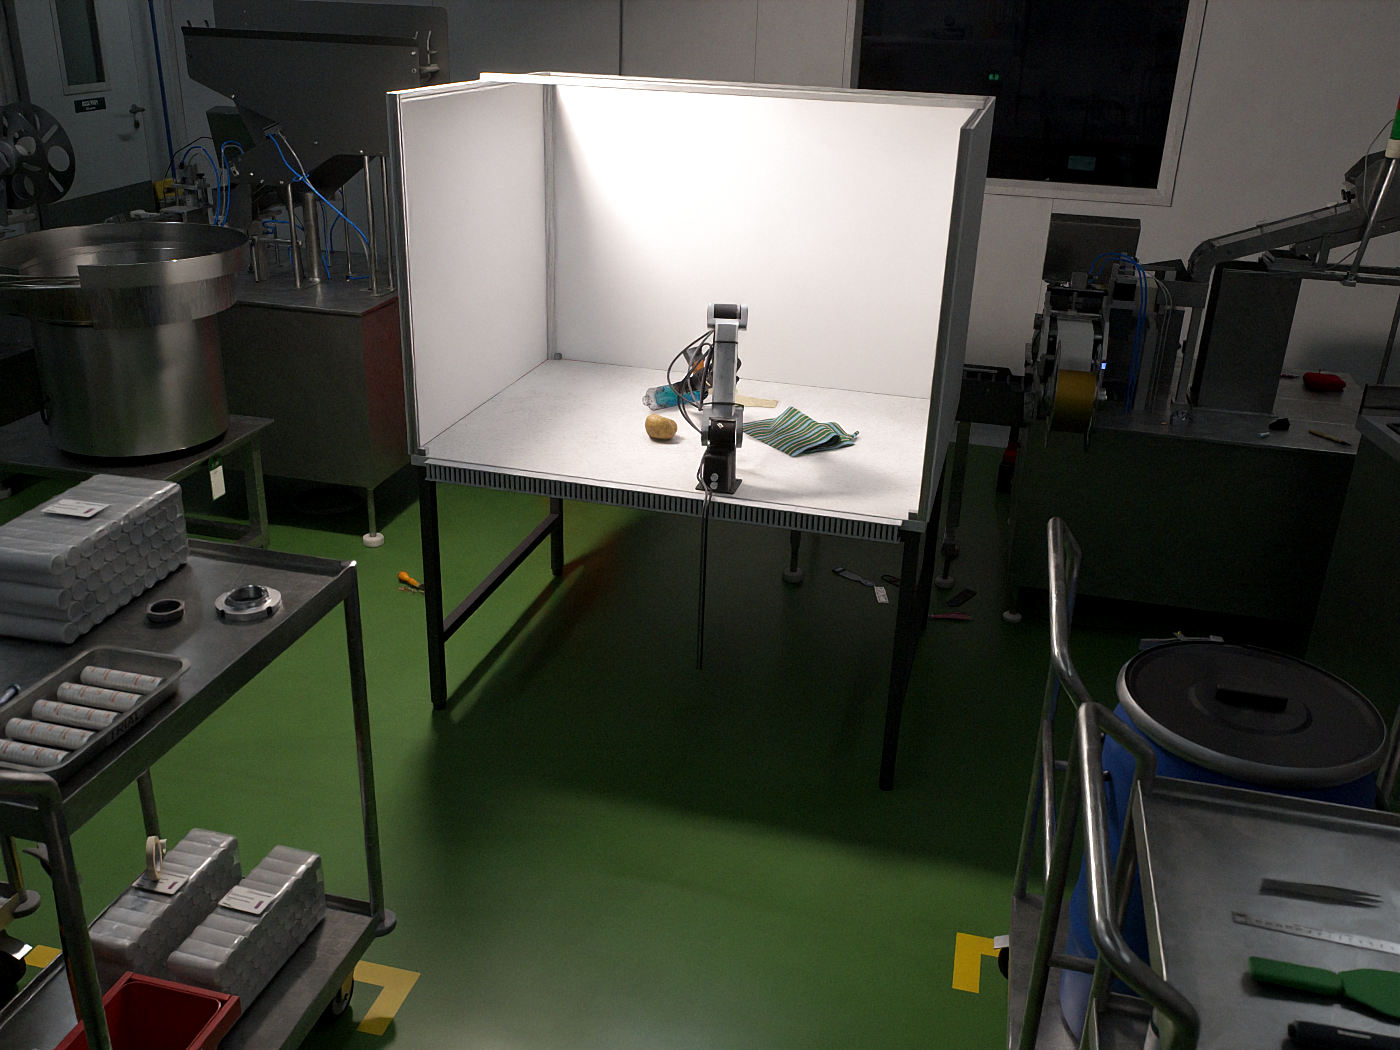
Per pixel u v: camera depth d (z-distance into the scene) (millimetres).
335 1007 2243
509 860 2693
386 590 3856
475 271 3173
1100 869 1201
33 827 1403
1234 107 4654
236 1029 2021
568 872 2663
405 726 3160
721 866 2699
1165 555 3603
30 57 5933
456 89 2906
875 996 2365
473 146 3068
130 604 1889
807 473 2933
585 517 4440
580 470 2898
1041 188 4919
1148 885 1360
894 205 3338
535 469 2894
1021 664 3569
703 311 3585
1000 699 3386
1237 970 1253
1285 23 4514
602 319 3673
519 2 5131
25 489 4494
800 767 3055
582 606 3804
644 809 2877
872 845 2784
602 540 4261
